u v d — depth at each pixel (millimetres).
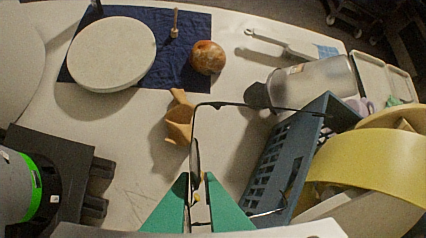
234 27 631
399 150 191
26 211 229
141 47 483
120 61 458
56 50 482
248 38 626
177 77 525
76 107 445
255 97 520
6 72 305
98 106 458
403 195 150
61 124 423
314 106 355
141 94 491
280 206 458
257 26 656
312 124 327
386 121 291
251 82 568
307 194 458
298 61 639
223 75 557
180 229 87
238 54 594
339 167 242
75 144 373
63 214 320
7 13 264
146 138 457
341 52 721
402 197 149
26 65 368
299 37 687
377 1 1587
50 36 493
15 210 200
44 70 455
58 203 318
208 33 599
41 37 485
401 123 267
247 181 469
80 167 361
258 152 500
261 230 60
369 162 210
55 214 316
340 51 722
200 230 410
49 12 521
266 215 298
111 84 435
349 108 330
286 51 643
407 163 172
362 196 193
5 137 334
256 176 444
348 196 203
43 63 447
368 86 738
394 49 1844
